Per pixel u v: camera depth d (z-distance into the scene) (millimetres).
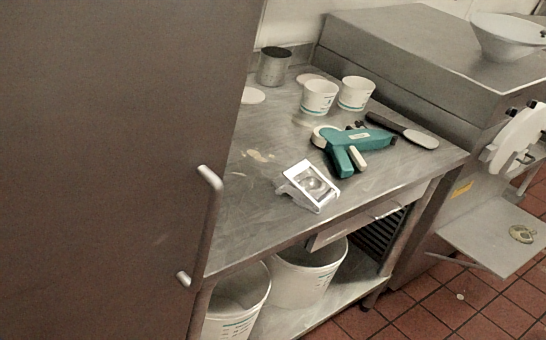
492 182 1931
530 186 2907
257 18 620
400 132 1562
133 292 780
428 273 2173
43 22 458
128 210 669
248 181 1245
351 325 1874
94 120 554
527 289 2184
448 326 1946
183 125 644
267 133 1451
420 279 2132
